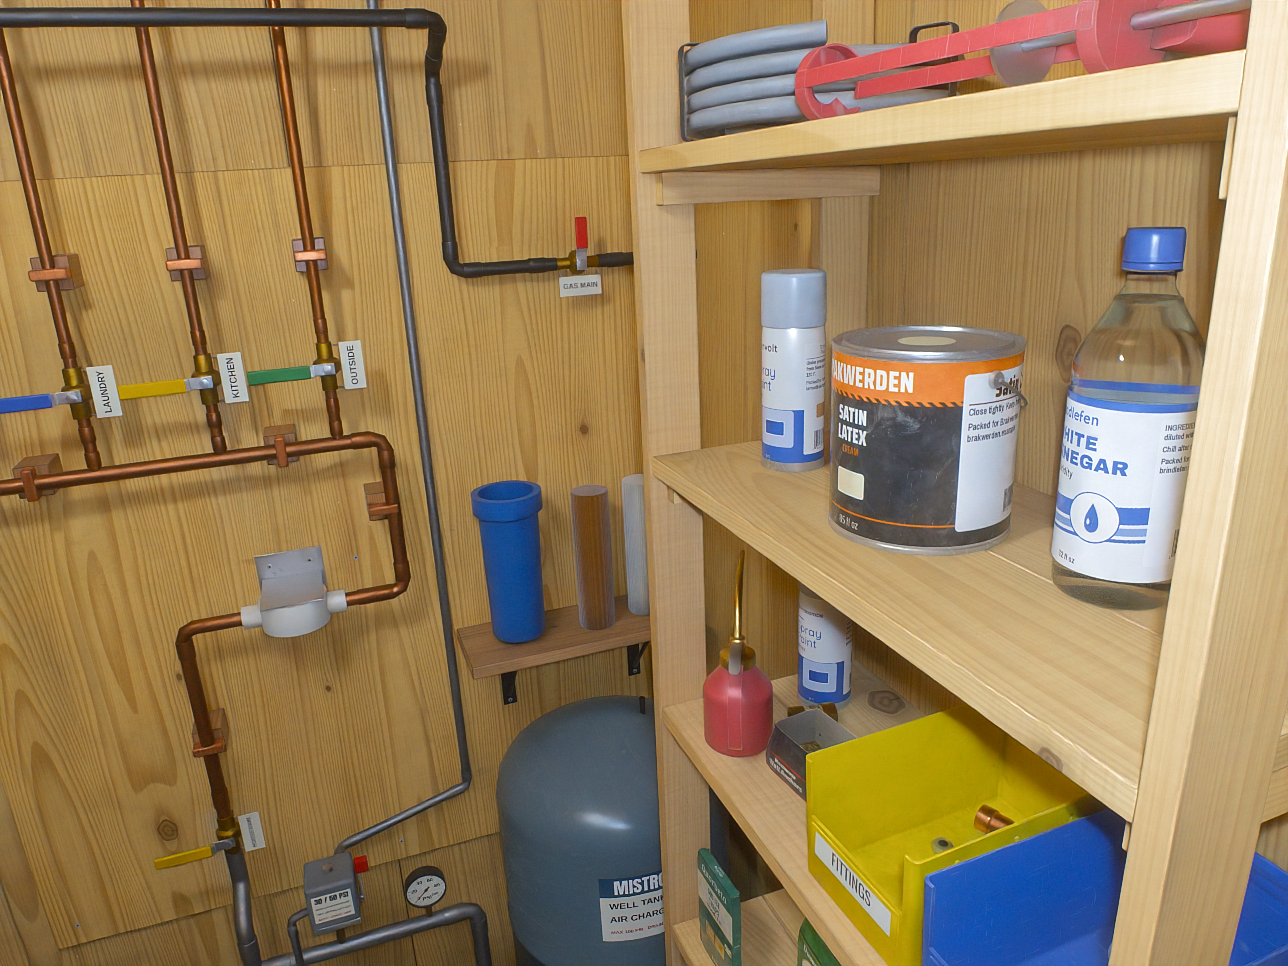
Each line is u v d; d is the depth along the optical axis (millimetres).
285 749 1473
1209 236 626
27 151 1063
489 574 1415
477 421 1437
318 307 1228
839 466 720
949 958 657
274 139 1235
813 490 845
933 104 475
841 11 919
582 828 1305
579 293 1396
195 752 1331
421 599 1486
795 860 820
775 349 871
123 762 1383
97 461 1182
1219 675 372
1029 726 477
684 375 969
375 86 1262
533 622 1439
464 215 1343
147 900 1458
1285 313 326
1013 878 660
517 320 1416
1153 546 561
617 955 1356
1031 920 681
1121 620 570
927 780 835
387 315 1343
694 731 1026
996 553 684
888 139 515
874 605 608
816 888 785
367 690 1496
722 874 1065
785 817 877
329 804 1528
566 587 1577
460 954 1728
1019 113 420
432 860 1646
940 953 652
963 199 855
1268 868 619
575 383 1479
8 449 1210
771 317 864
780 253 1200
